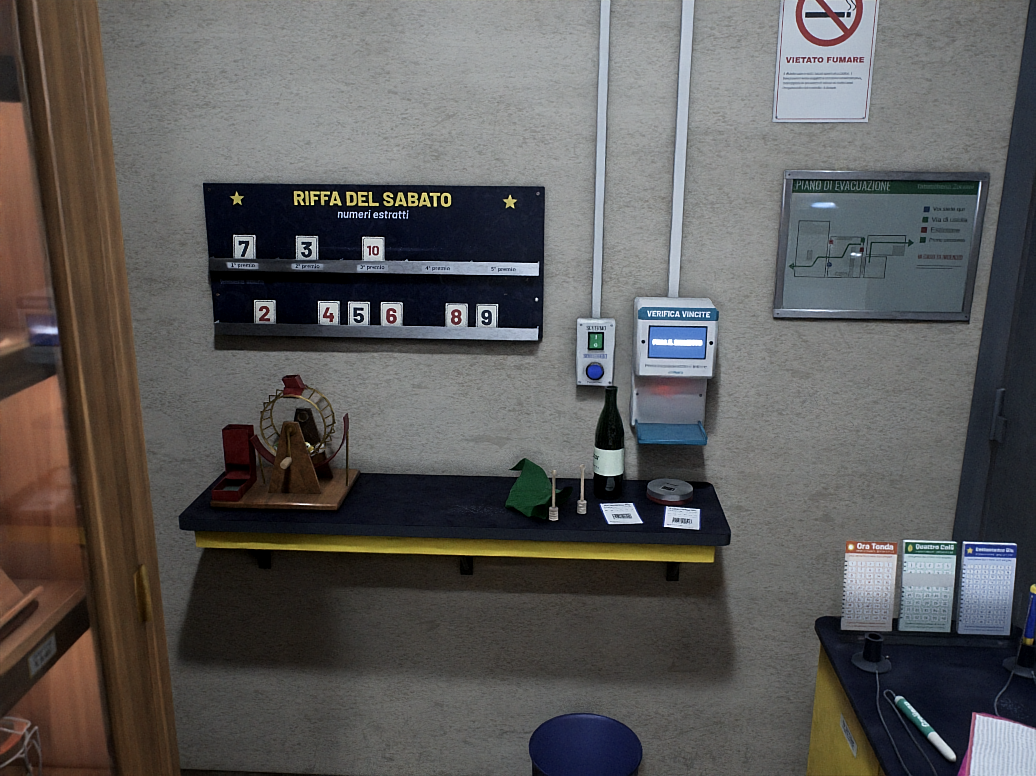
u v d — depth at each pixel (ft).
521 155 6.605
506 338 6.840
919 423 6.990
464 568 7.442
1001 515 6.773
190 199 6.807
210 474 7.392
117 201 2.929
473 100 6.520
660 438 6.634
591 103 6.486
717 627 7.534
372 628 7.694
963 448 7.025
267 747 8.062
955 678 4.569
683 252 6.733
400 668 7.784
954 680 4.553
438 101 6.533
